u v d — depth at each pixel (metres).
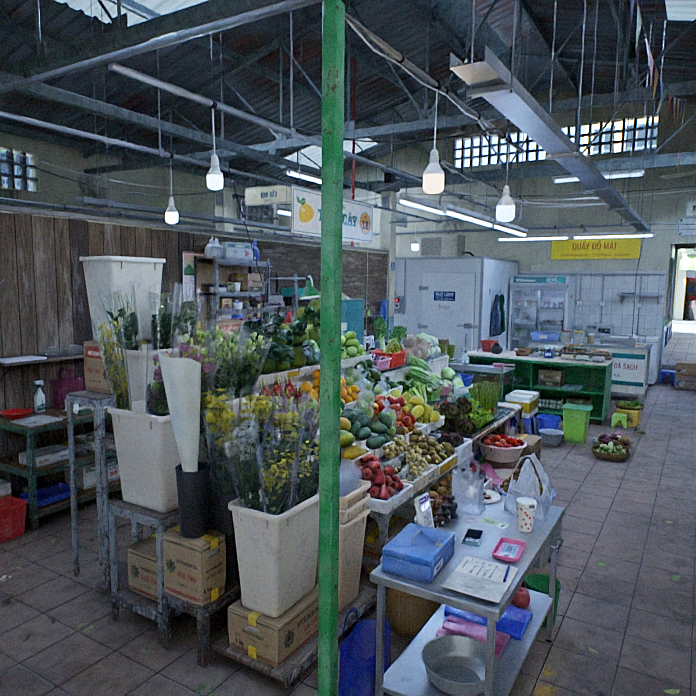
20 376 4.529
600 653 2.869
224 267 6.355
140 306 3.525
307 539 2.750
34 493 4.184
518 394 6.917
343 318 7.663
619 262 11.285
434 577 2.170
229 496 2.843
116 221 5.163
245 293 6.672
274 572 2.571
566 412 6.665
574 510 4.691
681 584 3.542
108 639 2.932
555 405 8.020
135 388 3.262
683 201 10.643
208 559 2.715
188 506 2.715
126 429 2.930
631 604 3.312
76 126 9.357
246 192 8.181
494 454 5.429
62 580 3.502
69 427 3.445
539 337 9.690
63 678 2.642
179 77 8.556
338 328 2.160
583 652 2.875
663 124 10.695
